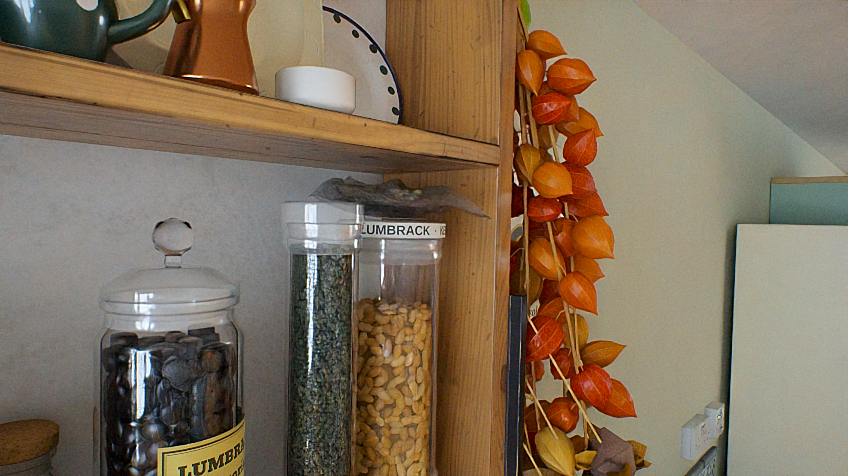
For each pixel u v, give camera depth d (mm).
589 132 545
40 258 377
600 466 517
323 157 450
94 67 254
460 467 542
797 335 1604
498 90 508
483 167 503
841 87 1748
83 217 395
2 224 361
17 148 365
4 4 246
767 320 1654
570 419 557
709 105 1545
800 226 1597
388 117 562
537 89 537
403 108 589
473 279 529
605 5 1021
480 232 523
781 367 1632
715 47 1386
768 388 1654
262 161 494
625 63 1100
